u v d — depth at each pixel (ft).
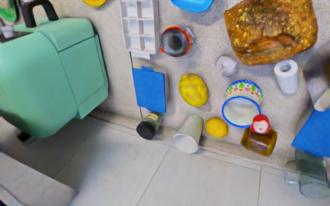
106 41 1.937
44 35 1.471
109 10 1.703
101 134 2.341
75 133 2.387
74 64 1.716
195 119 1.903
